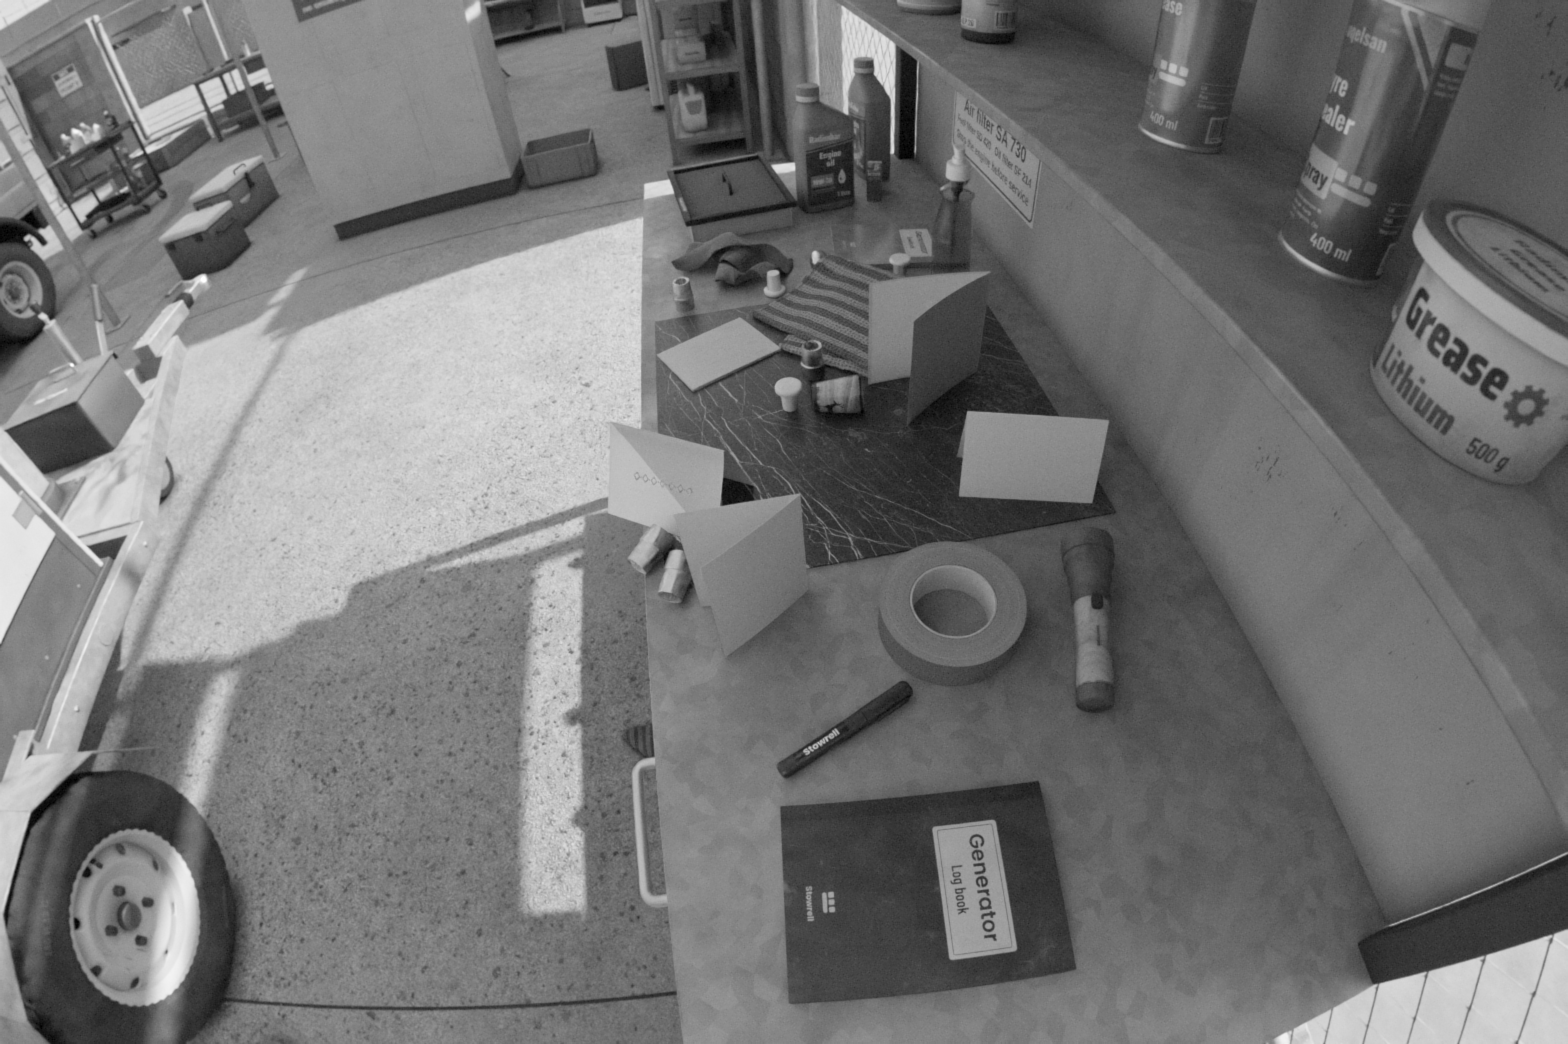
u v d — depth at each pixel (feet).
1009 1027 1.426
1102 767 1.844
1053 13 2.389
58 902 2.404
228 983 3.574
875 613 2.221
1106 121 1.506
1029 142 1.431
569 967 3.875
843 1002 1.494
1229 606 2.149
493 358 8.108
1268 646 1.959
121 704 5.044
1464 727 1.213
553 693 5.177
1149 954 1.501
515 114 15.298
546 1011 3.686
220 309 10.134
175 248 10.781
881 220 3.952
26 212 10.557
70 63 17.232
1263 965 1.435
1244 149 1.429
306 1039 3.408
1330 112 0.881
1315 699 1.752
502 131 10.873
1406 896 1.371
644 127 13.436
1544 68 0.740
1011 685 2.032
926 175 4.393
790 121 10.724
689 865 1.732
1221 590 2.186
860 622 2.202
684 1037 1.446
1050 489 2.452
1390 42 0.720
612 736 4.940
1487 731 1.145
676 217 4.119
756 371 3.029
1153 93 1.364
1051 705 1.981
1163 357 2.307
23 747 2.832
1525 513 0.668
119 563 4.163
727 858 1.743
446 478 6.778
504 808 4.577
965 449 2.408
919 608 2.225
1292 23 1.306
